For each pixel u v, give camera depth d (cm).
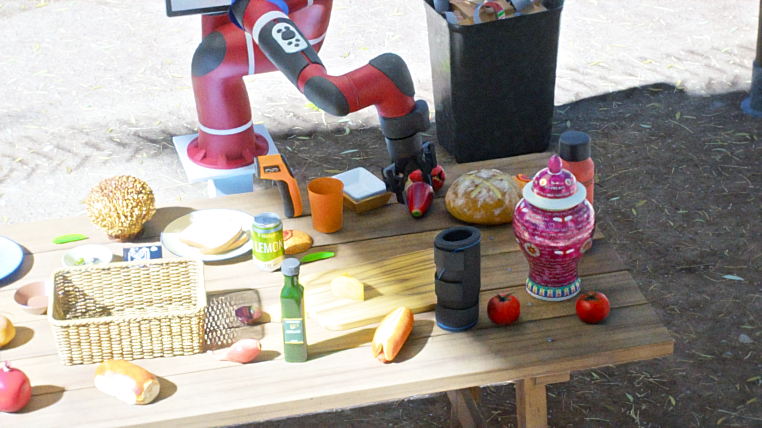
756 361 498.5
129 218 406.7
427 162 421.4
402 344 370.5
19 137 625.0
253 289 395.2
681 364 498.8
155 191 590.0
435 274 375.7
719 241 552.8
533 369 368.8
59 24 704.3
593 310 376.5
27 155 613.8
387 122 407.5
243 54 462.6
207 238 407.2
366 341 376.3
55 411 358.8
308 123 627.2
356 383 363.8
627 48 669.5
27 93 654.3
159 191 589.9
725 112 624.0
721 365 497.5
